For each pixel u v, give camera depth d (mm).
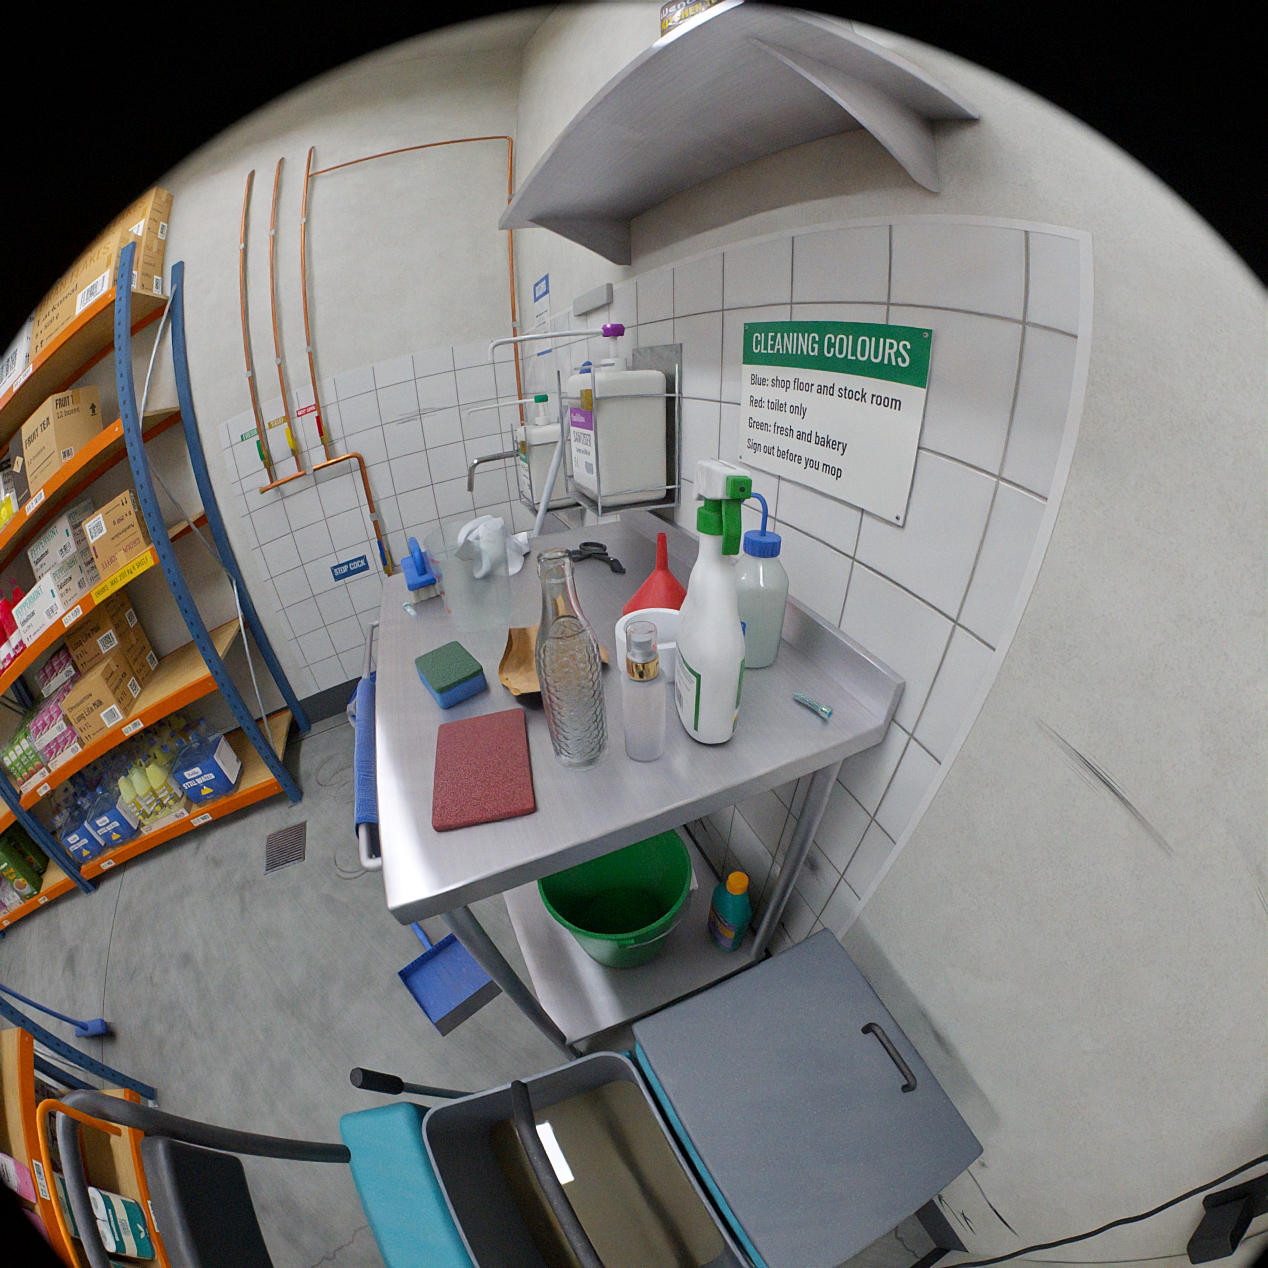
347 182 423
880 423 364
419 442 1400
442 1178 390
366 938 1232
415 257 845
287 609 1549
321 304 811
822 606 570
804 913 873
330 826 1521
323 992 1094
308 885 1343
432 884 379
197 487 1006
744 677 577
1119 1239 178
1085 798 312
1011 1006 432
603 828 423
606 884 1133
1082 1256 227
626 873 1118
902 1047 507
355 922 1266
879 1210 359
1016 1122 422
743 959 1023
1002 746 390
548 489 1061
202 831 1468
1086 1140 299
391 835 414
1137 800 261
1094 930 317
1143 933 261
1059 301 139
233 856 1396
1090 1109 303
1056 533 263
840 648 542
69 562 602
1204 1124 140
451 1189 390
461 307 1084
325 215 508
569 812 435
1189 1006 202
